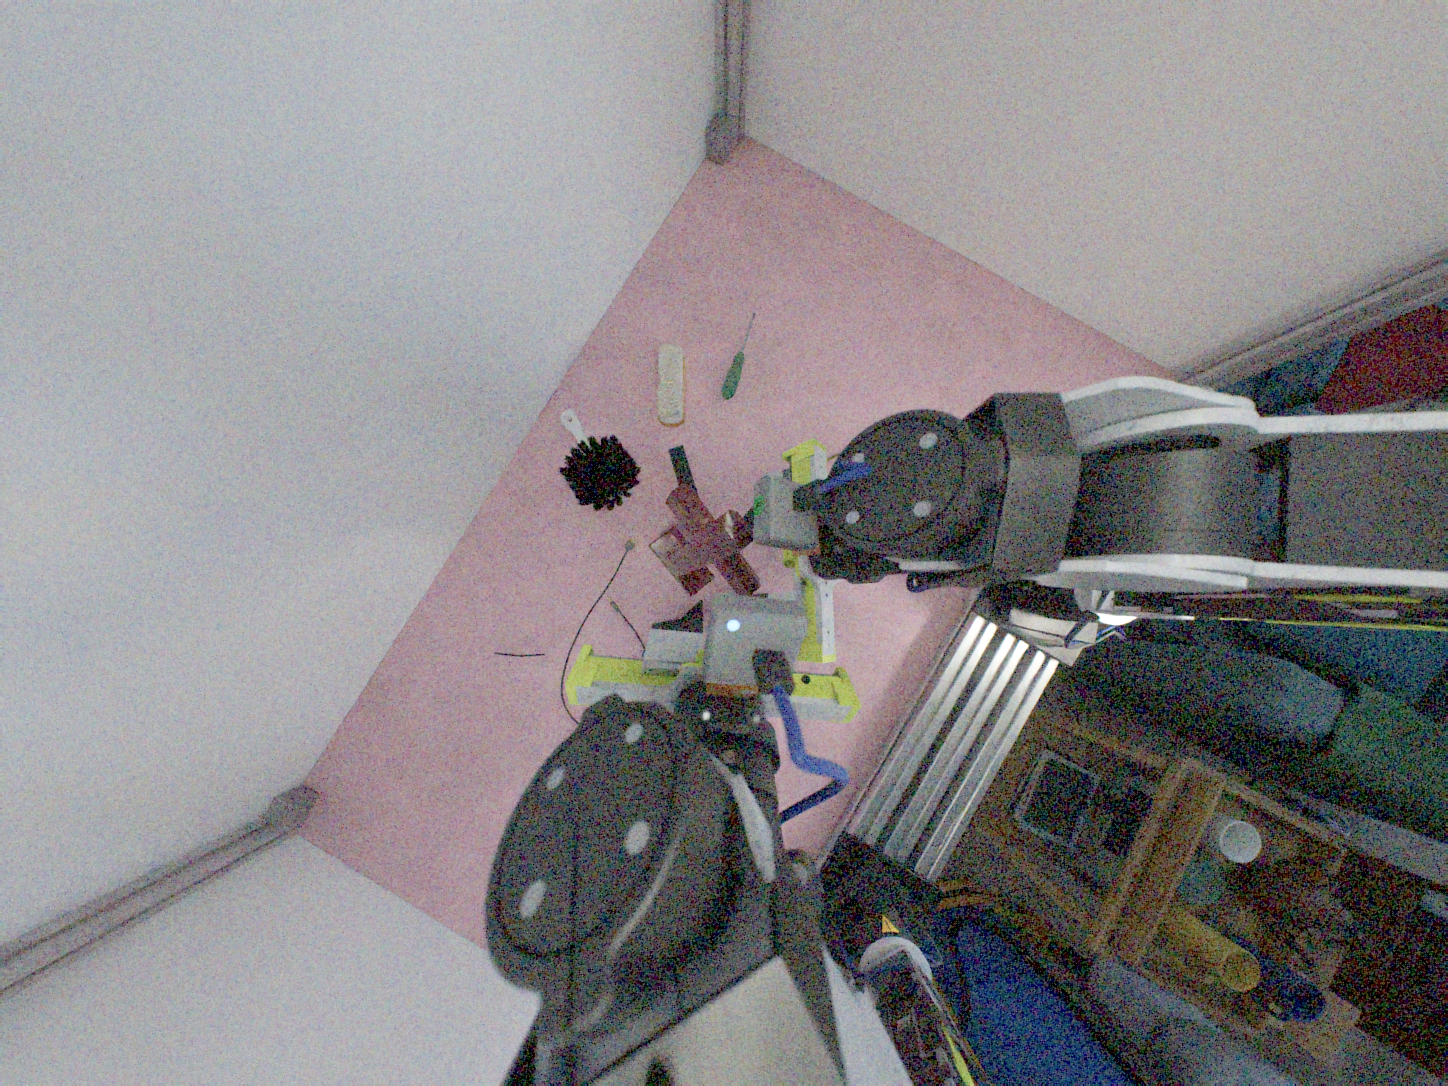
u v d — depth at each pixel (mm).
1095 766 1110
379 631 508
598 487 492
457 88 283
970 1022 863
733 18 446
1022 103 410
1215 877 695
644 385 561
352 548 408
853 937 433
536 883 73
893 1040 274
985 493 114
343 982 426
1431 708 776
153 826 379
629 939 60
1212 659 780
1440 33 278
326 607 418
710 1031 57
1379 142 326
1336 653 749
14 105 160
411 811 533
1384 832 1254
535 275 427
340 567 407
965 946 1005
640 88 417
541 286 441
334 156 247
